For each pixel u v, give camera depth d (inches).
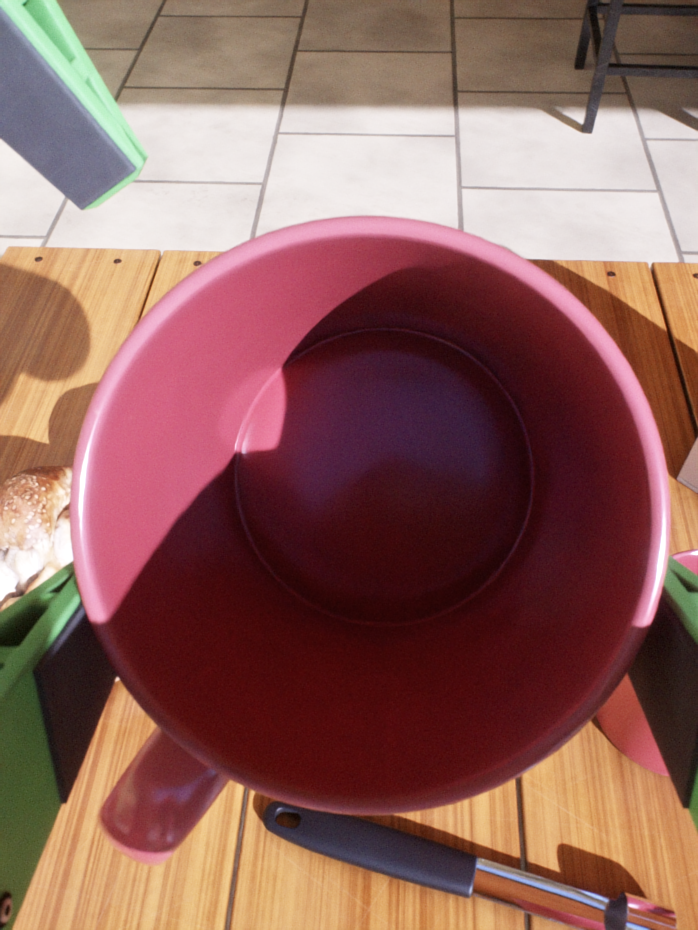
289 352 7.57
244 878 15.50
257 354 6.64
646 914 14.20
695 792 3.98
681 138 85.01
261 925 14.99
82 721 4.37
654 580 4.08
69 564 4.81
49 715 3.93
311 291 5.50
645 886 15.27
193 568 6.04
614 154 83.33
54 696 3.99
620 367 4.05
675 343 24.63
